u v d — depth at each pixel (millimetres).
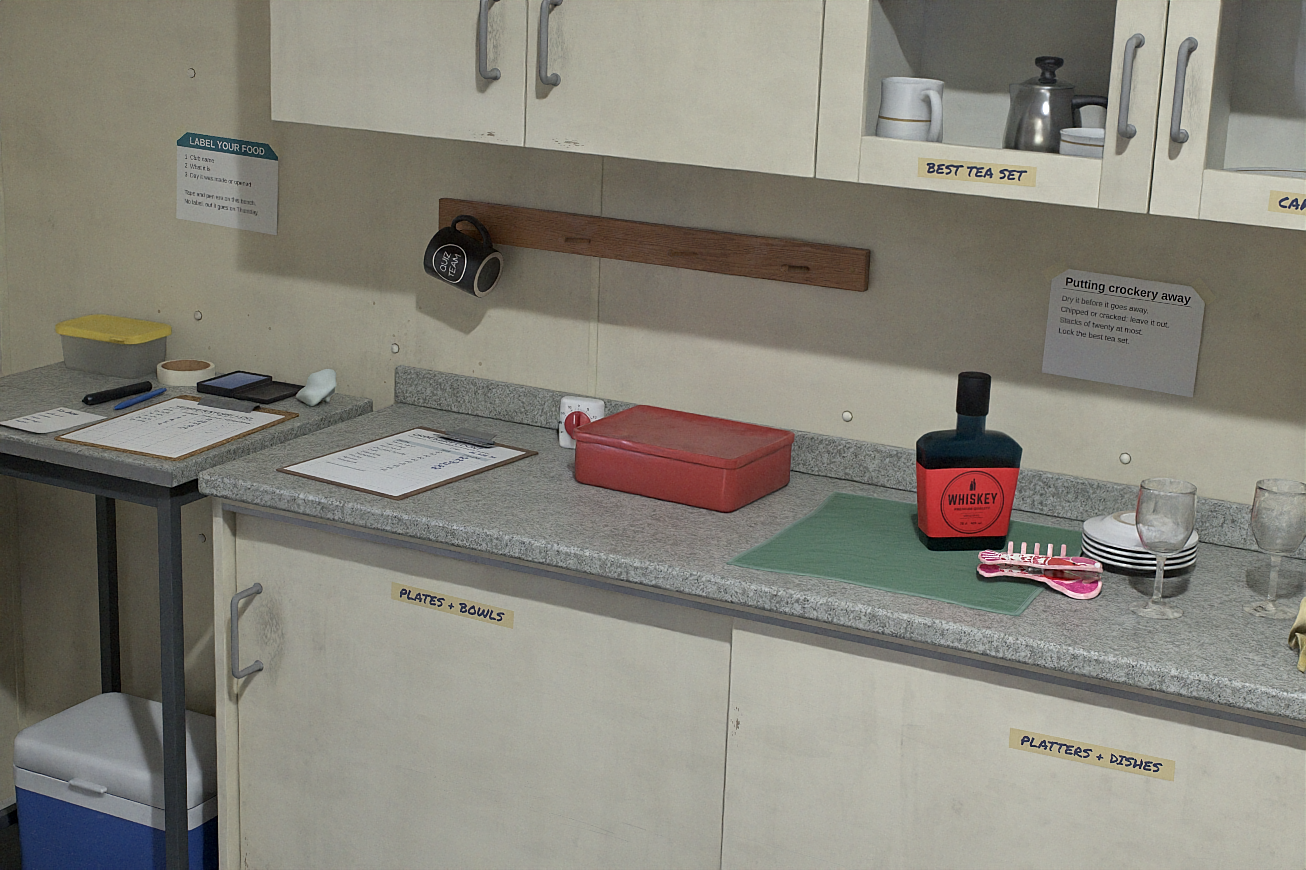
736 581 2672
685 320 3212
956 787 2629
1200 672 2418
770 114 2705
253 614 3133
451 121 2929
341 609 3053
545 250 3300
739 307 3165
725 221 3146
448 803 3038
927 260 3011
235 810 3226
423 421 3361
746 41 2699
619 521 2890
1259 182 2439
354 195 3446
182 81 3560
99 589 3803
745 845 2791
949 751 2623
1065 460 2978
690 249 3158
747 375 3183
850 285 3051
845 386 3112
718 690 2787
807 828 2742
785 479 3066
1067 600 2641
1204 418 2873
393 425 3331
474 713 2981
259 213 3540
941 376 3038
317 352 3549
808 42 2660
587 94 2822
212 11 3500
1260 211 2446
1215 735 2459
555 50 2830
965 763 2616
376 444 3206
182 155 3591
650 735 2851
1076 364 2936
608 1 2778
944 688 2608
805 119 2684
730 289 3166
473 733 2990
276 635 3121
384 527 2909
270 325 3583
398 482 3017
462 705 2988
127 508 3822
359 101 2993
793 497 3030
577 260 3277
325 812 3150
